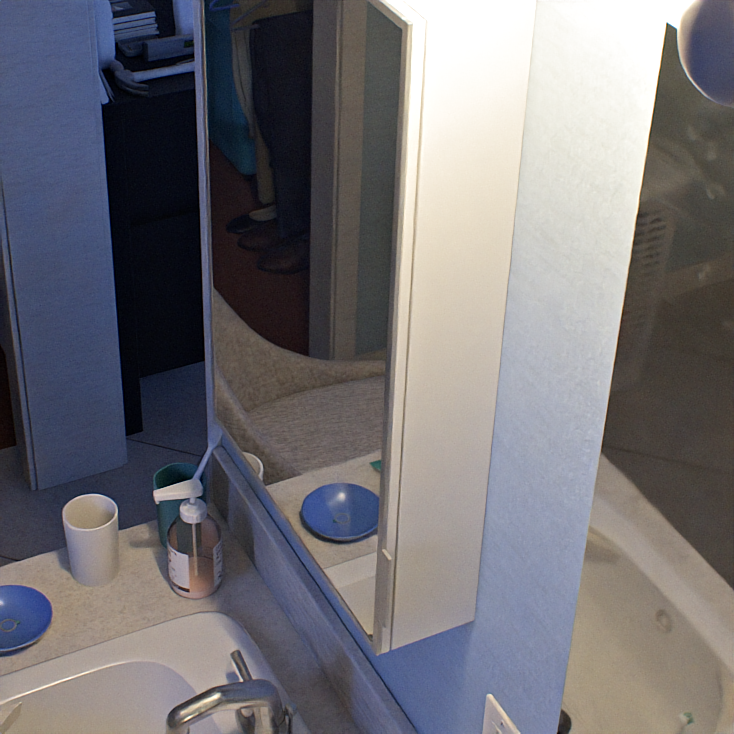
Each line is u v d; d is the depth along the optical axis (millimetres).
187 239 3512
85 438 3536
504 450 1435
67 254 3250
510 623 1514
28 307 3276
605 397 1254
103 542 2068
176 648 2012
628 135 1135
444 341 1352
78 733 2012
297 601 2020
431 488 1447
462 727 1685
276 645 2039
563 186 1232
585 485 1318
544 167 1250
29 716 1965
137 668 2002
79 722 2006
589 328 1250
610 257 1197
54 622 2058
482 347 1378
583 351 1267
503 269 1338
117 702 2020
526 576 1458
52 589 2106
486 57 1206
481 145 1252
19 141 3058
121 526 3471
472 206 1282
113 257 3429
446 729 1726
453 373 1378
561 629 1422
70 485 3575
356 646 1906
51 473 3545
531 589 1456
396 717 1820
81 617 2067
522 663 1512
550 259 1277
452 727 1710
